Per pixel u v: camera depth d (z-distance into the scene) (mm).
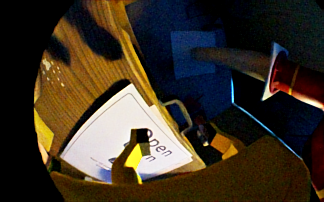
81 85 52
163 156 168
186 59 930
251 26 583
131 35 447
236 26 725
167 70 920
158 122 122
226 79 1335
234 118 1524
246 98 1280
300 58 353
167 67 902
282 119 785
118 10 276
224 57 507
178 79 1028
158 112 116
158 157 163
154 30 641
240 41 825
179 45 816
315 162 79
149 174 189
